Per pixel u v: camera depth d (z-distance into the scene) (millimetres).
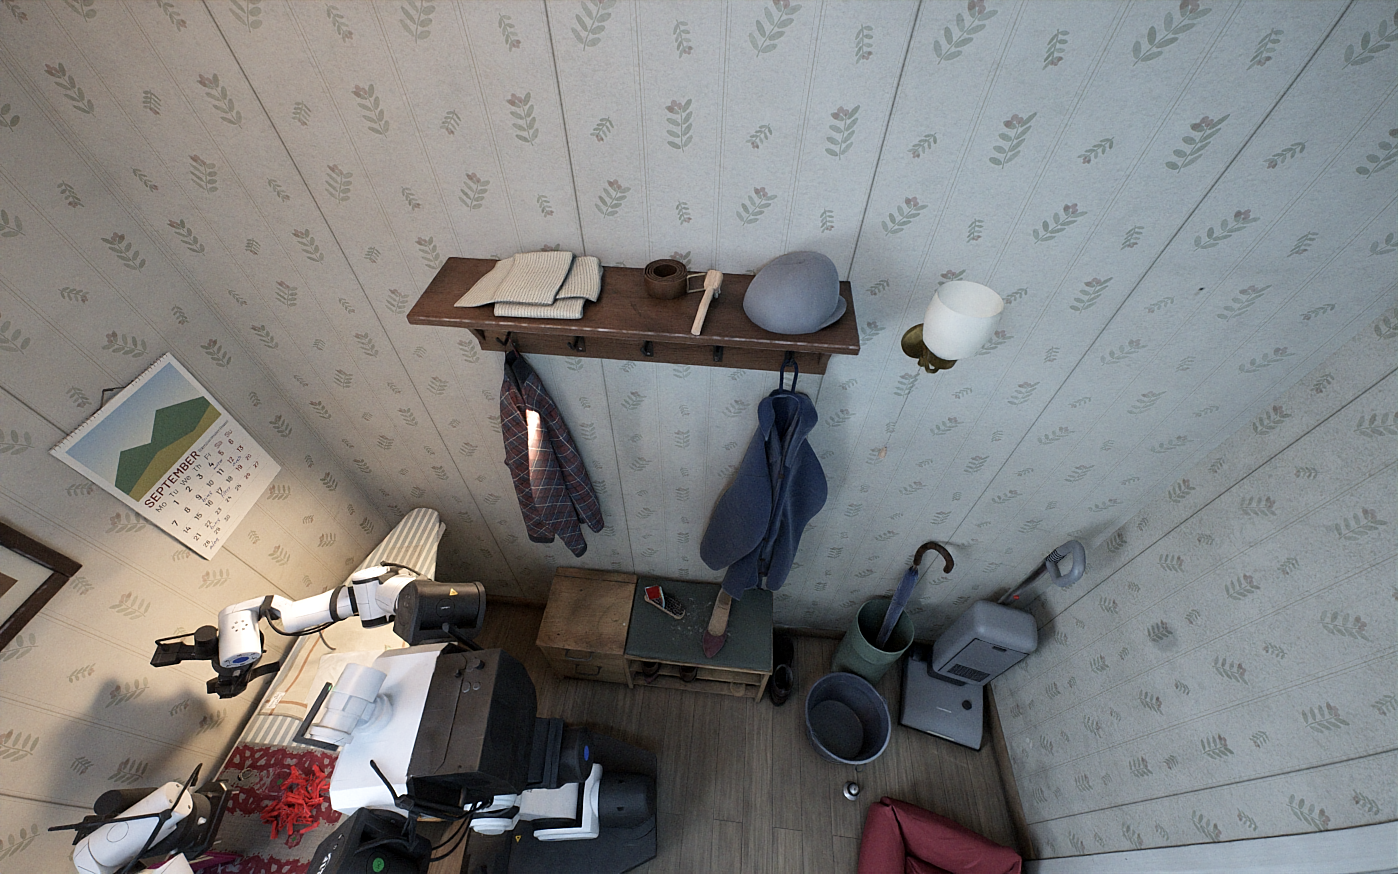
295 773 1322
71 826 864
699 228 1028
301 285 1235
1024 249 991
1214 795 1263
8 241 958
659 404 1408
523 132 929
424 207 1055
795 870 1901
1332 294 1002
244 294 1274
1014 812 1987
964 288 994
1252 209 906
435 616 1082
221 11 849
